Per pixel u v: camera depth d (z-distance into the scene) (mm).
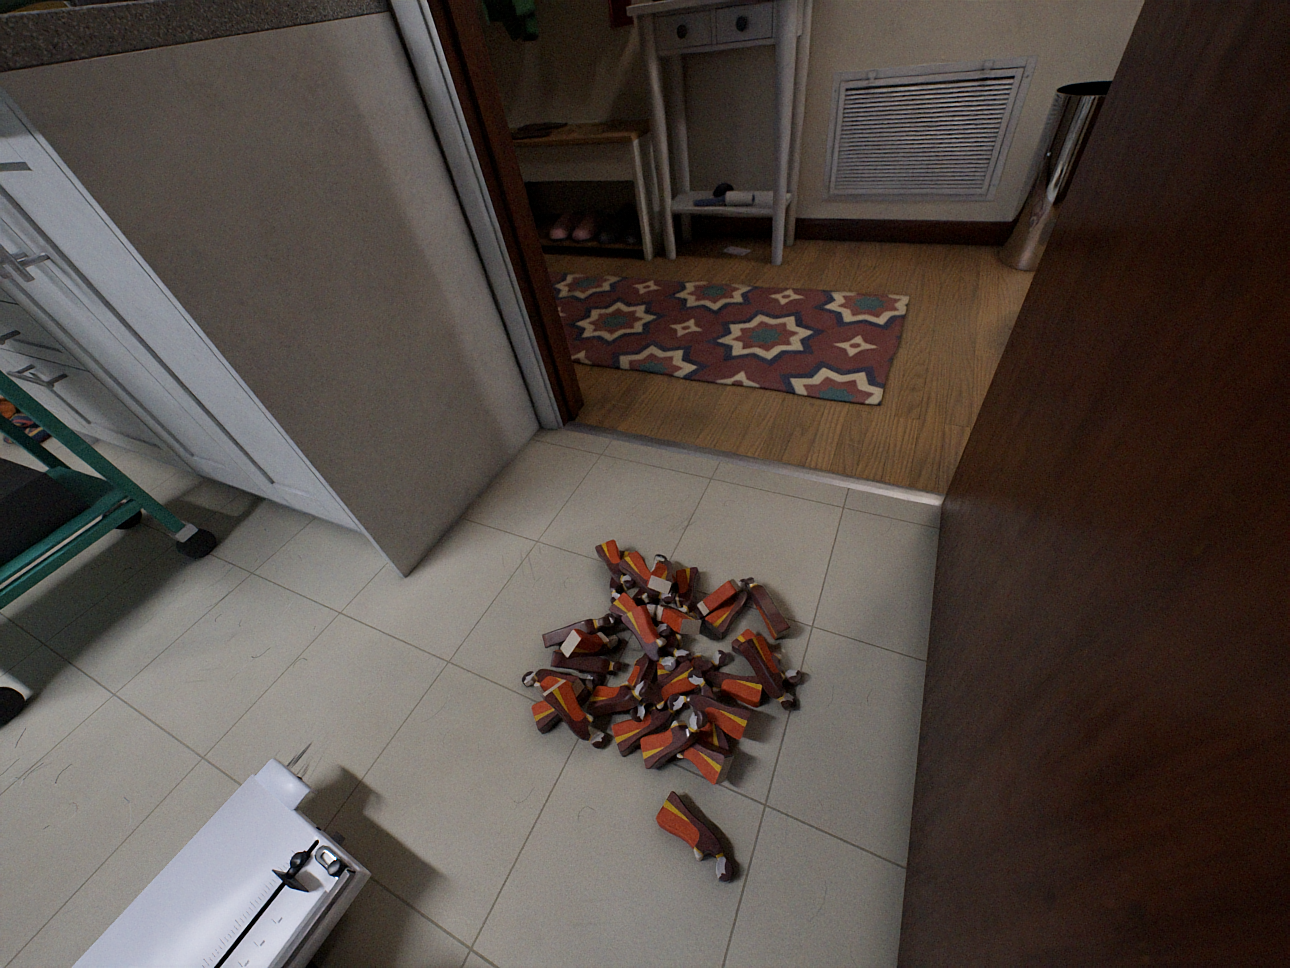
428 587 1091
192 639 1071
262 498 1375
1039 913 314
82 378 1083
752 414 1369
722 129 2007
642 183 2009
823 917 642
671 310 1832
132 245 619
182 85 629
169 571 1223
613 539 1058
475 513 1233
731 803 741
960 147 1745
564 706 798
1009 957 338
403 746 859
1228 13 343
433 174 968
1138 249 397
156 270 643
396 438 1019
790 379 1442
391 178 895
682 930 650
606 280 2084
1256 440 227
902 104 1758
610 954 642
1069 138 1472
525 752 827
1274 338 231
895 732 780
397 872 732
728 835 715
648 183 2051
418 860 740
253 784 747
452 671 945
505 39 2106
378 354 944
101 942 634
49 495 1016
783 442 1275
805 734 794
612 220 2250
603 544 1053
